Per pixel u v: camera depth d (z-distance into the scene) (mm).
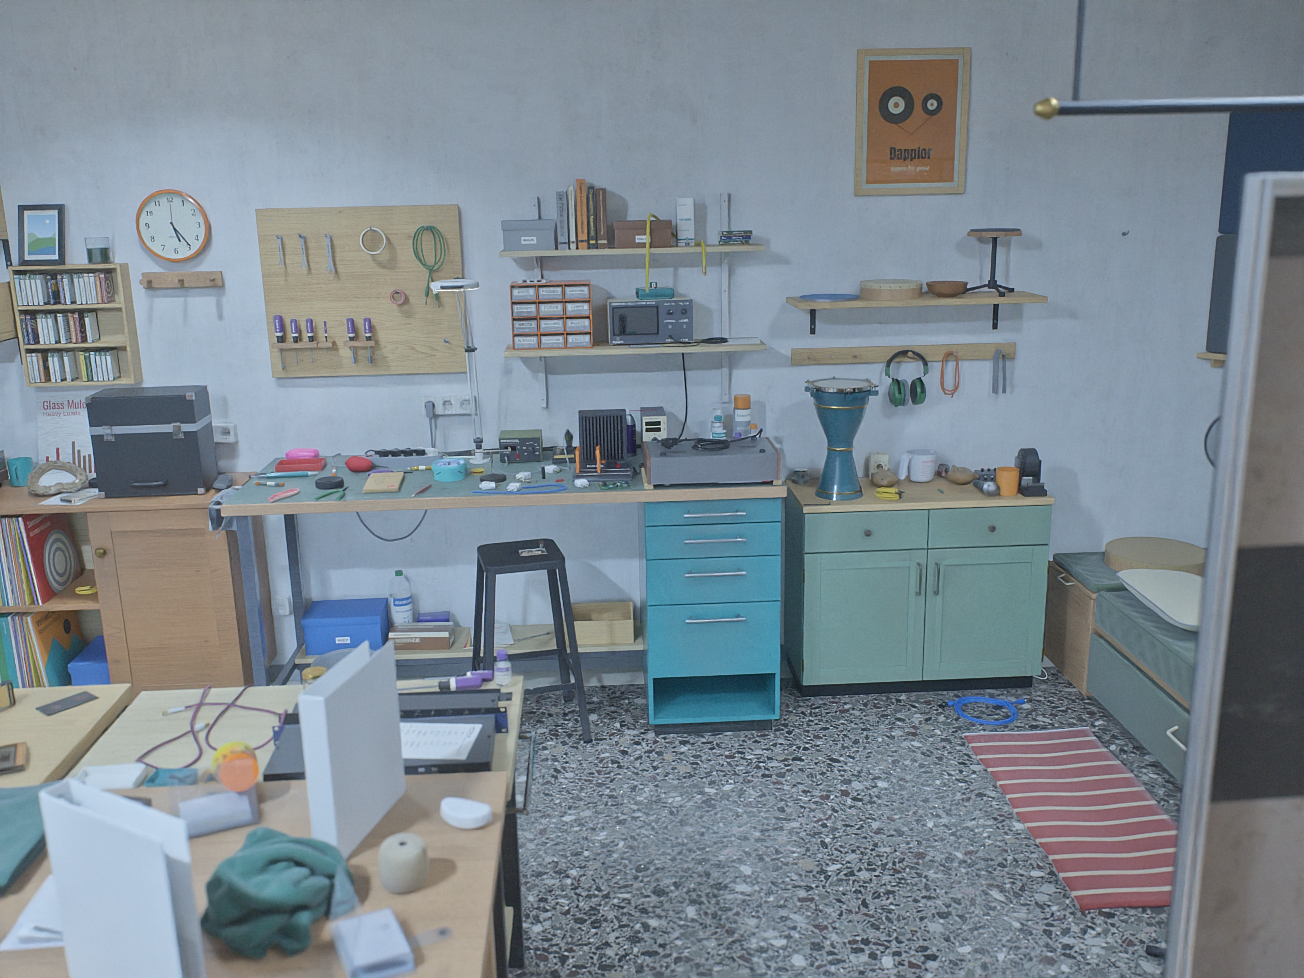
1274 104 1826
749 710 4053
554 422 4385
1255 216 1189
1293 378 1256
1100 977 2780
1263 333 1241
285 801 2116
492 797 2114
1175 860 1396
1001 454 4512
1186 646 3652
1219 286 4364
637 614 4591
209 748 2413
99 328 4203
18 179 4070
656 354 4343
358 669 1945
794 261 4287
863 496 4204
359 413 4336
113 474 3976
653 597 3868
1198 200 4313
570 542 4504
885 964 2842
